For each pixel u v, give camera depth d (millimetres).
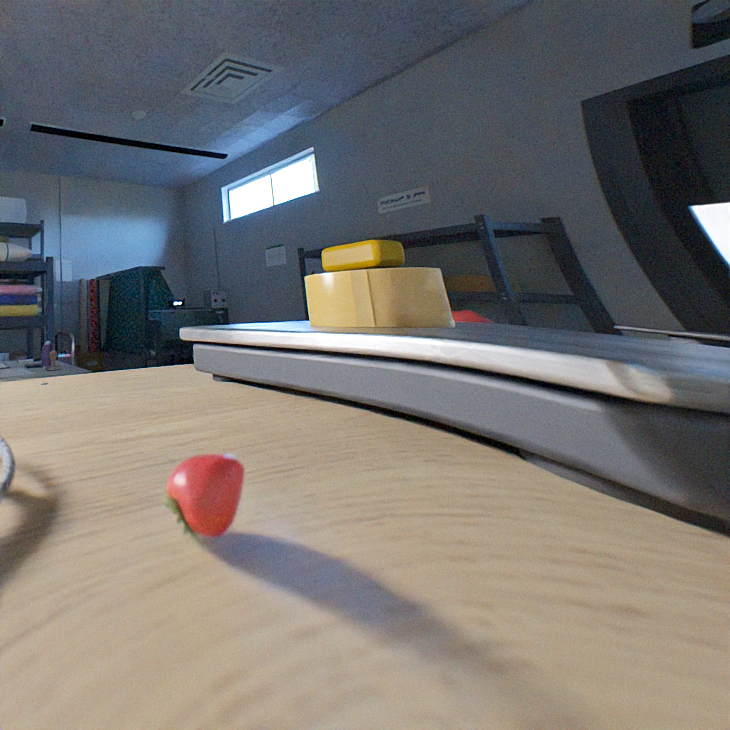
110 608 116
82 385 452
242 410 318
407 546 153
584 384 217
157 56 3056
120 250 5719
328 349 310
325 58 3175
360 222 3665
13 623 115
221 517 135
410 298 343
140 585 123
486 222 2558
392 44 3094
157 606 116
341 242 3822
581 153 2742
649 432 220
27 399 387
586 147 2736
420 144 3284
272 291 4553
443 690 114
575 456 229
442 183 3147
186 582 124
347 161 3804
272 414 303
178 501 141
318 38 2941
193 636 109
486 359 234
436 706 110
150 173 5574
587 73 2789
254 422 283
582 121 2760
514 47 2991
